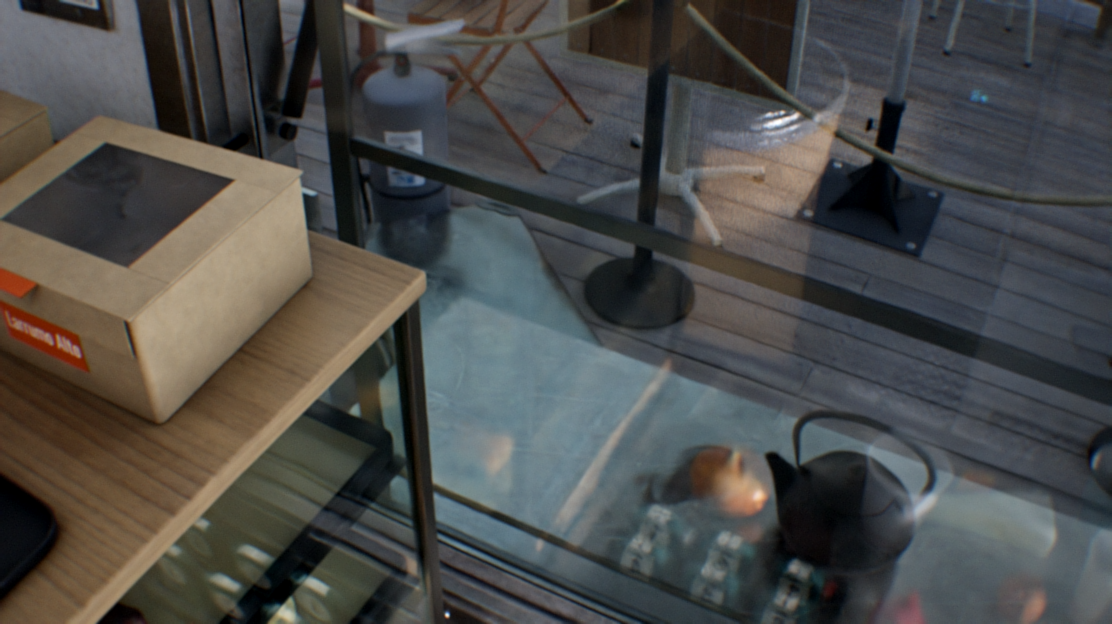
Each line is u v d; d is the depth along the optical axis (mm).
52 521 507
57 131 885
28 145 695
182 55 749
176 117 786
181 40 741
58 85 848
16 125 680
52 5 780
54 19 803
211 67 764
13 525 511
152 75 773
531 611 956
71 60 820
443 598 987
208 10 740
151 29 745
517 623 945
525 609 959
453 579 987
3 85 892
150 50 759
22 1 797
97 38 788
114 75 803
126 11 754
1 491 528
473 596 973
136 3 738
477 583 977
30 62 851
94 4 753
